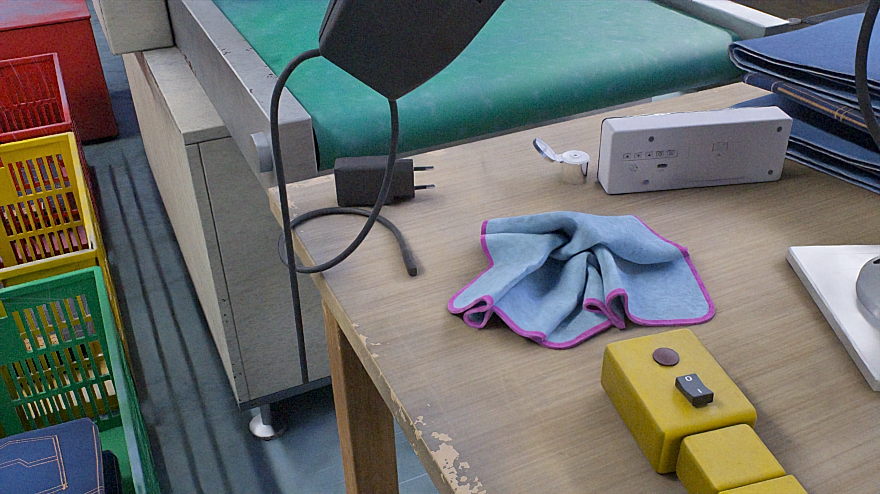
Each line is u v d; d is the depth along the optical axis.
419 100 0.946
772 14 2.985
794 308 0.587
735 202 0.718
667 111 0.890
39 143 1.837
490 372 0.537
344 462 0.922
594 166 0.784
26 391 1.504
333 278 0.635
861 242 0.658
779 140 0.725
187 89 1.290
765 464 0.421
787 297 0.598
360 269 0.645
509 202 0.729
